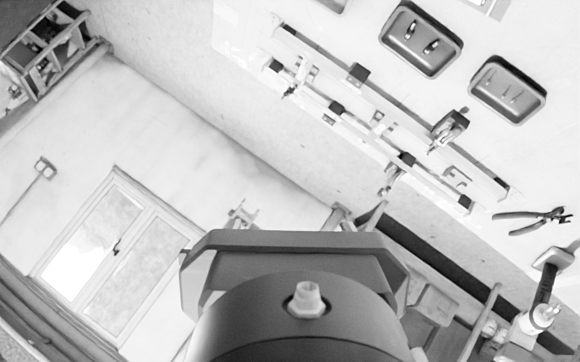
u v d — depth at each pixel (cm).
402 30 73.1
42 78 327.7
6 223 303.7
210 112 345.6
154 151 346.8
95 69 357.2
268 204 353.2
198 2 232.4
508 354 89.5
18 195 312.2
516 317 96.4
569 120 66.0
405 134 97.6
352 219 356.3
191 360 13.2
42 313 290.7
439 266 332.5
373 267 20.1
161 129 353.5
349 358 11.0
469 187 99.1
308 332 12.0
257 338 12.0
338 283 15.1
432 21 68.2
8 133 297.3
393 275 22.0
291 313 13.3
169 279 323.7
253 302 14.1
